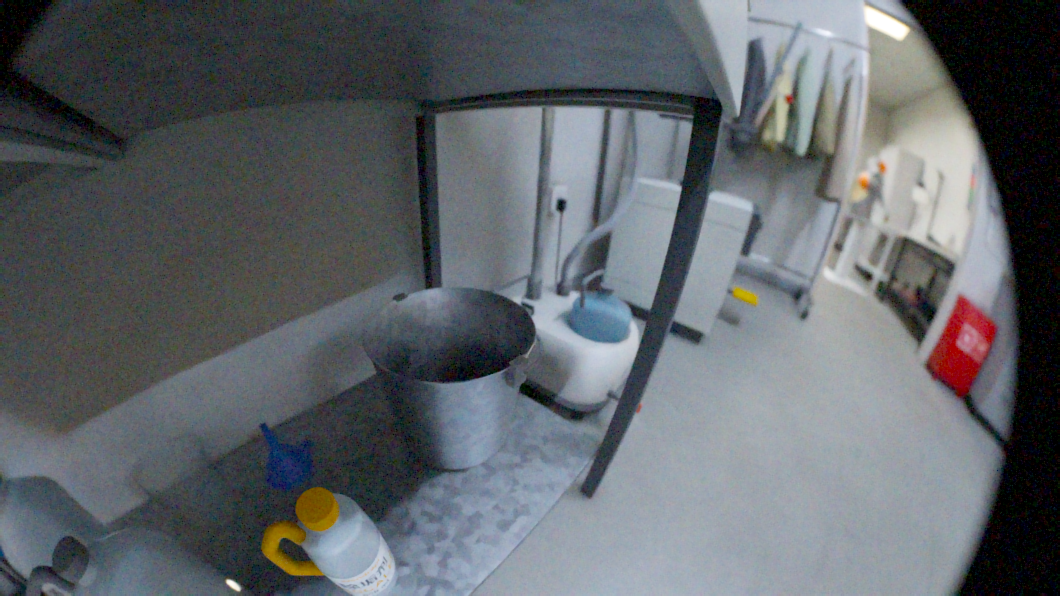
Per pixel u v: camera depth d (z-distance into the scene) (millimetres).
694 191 282
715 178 1680
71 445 285
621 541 529
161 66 89
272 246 481
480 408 408
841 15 522
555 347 732
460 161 692
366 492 467
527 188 905
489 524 429
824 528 440
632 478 647
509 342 547
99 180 235
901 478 446
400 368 566
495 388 397
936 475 375
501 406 437
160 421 418
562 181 1021
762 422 744
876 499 438
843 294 1697
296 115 364
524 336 493
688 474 639
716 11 74
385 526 421
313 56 156
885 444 568
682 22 76
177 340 409
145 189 294
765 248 1615
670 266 338
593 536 544
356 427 579
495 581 482
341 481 480
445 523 429
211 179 362
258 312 506
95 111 92
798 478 570
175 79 115
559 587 467
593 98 296
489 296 550
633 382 440
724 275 909
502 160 784
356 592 295
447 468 503
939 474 369
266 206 444
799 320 1279
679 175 1850
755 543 468
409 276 733
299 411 650
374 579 293
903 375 837
